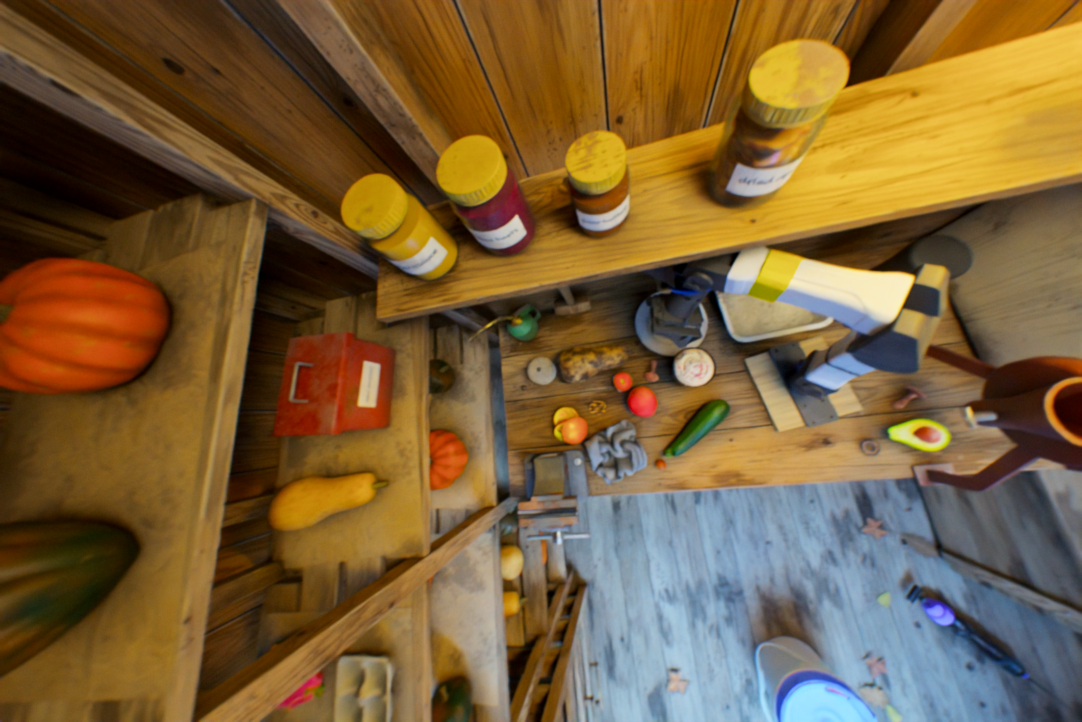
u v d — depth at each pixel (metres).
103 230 0.501
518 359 0.943
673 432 0.796
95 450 0.337
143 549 0.290
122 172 0.437
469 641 0.791
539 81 0.382
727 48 0.369
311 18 0.256
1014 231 0.583
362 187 0.341
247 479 0.682
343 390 0.530
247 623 0.642
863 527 1.326
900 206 0.324
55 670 0.282
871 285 0.363
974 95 0.332
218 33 0.305
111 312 0.296
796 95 0.247
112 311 0.296
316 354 0.548
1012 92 0.324
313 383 0.535
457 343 0.999
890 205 0.327
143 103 0.291
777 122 0.260
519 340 0.955
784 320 0.791
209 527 0.289
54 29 0.290
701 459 0.768
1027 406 0.427
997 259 0.615
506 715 0.737
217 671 0.588
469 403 0.941
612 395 0.853
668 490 0.769
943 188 0.319
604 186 0.310
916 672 1.197
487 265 0.428
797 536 1.376
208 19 0.295
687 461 0.774
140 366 0.326
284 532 0.633
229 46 0.316
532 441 0.875
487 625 0.790
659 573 1.465
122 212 0.505
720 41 0.361
